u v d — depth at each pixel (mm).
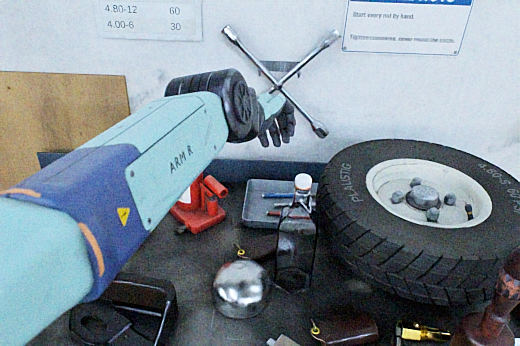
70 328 720
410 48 981
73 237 199
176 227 954
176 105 346
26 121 1094
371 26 956
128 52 1001
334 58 1001
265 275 786
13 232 186
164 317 708
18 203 203
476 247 657
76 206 213
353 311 789
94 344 696
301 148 1134
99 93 1049
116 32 971
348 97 1053
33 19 964
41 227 190
